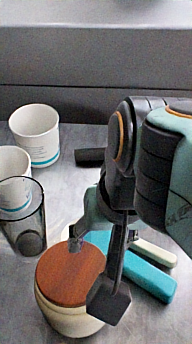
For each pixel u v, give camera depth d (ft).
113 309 0.902
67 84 3.037
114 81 2.972
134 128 0.752
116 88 3.021
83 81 3.001
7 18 2.781
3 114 3.327
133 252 2.401
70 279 1.864
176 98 0.804
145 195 0.639
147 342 2.058
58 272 1.890
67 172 2.842
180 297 2.206
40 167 2.879
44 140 2.684
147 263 2.217
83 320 1.861
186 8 2.759
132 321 2.132
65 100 3.150
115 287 0.872
